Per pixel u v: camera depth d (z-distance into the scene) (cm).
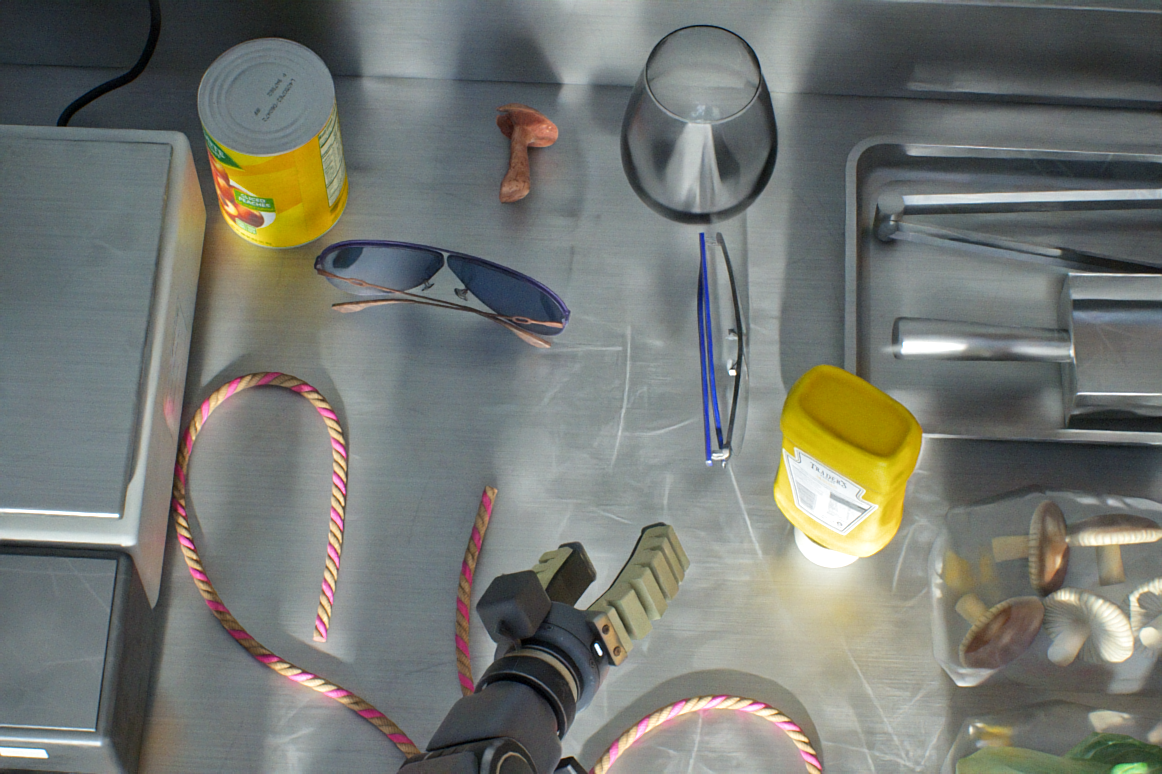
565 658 123.5
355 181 160.1
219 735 144.5
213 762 143.8
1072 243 157.8
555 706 122.2
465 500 150.7
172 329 147.3
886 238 157.3
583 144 161.2
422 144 161.2
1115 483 151.0
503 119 160.0
